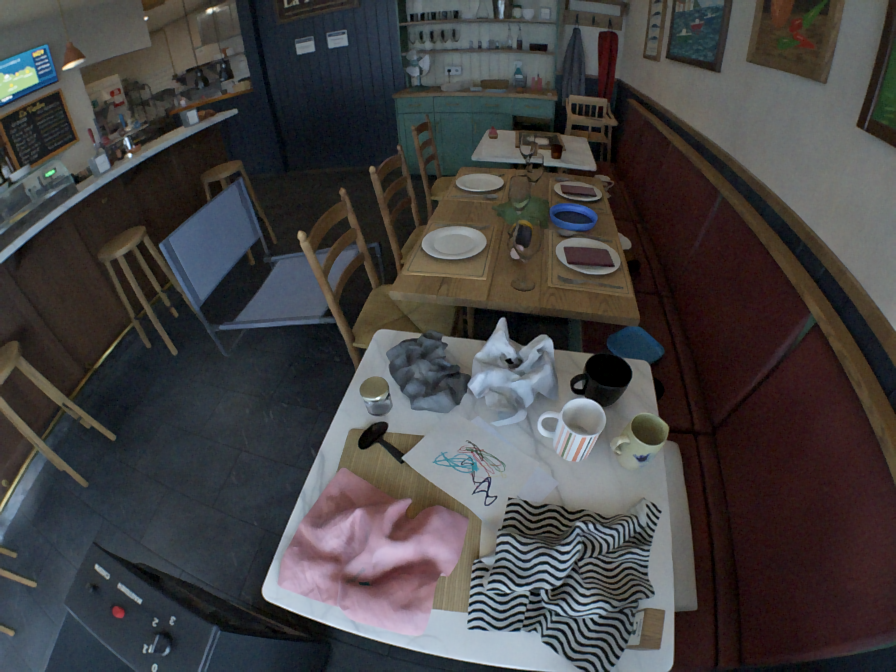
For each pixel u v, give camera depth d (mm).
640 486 618
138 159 1616
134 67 4976
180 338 2051
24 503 1141
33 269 1230
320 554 543
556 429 666
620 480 630
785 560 536
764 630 504
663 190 1637
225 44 4761
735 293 969
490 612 483
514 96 2763
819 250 626
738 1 797
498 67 2976
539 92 2819
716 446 955
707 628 610
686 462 927
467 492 628
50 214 1146
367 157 3928
